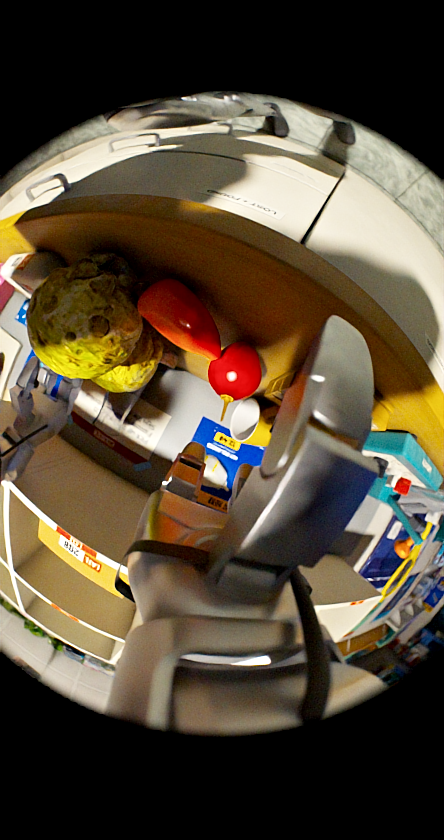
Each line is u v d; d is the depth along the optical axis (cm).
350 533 52.6
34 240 9.3
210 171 9.3
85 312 10.2
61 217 6.6
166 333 14.1
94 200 6.5
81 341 11.1
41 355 10.9
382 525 56.3
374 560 54.2
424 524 16.7
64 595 20.4
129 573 5.7
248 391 17.7
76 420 43.3
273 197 9.8
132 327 14.1
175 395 46.8
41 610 19.0
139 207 7.0
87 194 7.7
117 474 44.6
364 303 8.5
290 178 10.4
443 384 11.8
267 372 23.6
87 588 26.7
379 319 8.6
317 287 8.3
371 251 11.0
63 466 31.9
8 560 15.2
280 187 10.1
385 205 14.3
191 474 13.7
